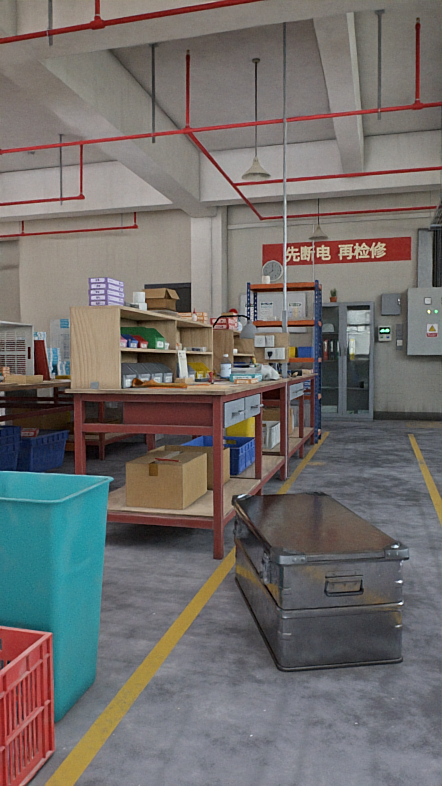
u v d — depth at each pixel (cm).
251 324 485.1
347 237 940.0
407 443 666.7
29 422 592.4
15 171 939.9
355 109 585.9
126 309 295.5
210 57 591.2
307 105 703.7
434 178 779.8
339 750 140.4
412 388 925.2
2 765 121.1
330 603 177.5
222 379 387.3
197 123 756.3
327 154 813.9
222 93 671.4
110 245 1045.4
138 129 643.4
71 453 602.9
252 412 339.0
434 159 778.7
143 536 315.1
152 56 566.6
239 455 381.7
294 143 825.2
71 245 1065.0
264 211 972.2
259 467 367.7
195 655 186.8
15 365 513.5
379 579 179.3
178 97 681.2
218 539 277.1
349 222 938.1
